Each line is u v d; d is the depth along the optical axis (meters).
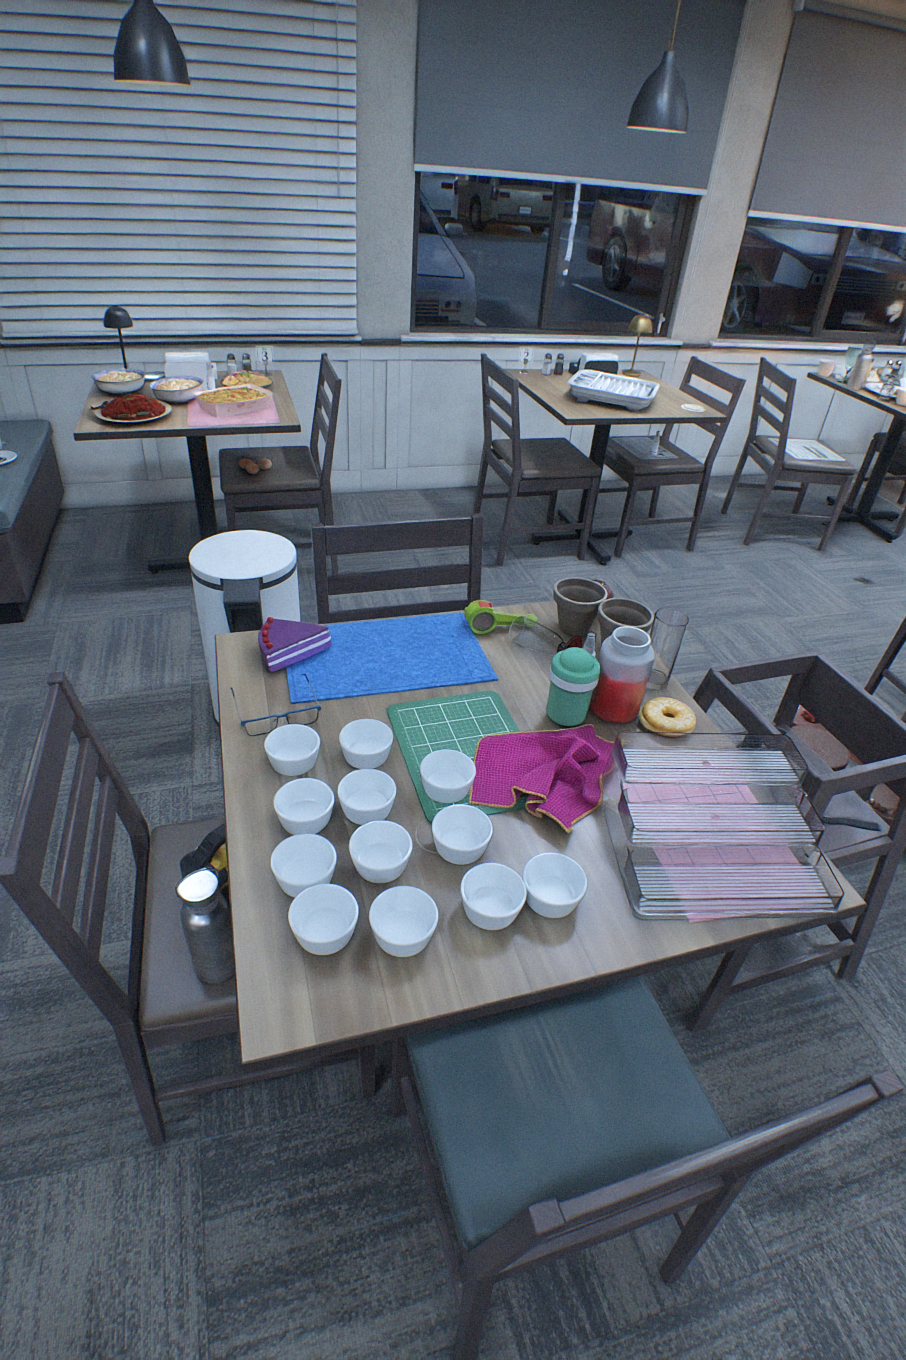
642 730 1.343
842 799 1.590
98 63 2.614
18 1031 1.532
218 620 2.080
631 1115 1.056
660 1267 1.275
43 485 3.124
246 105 2.825
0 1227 1.245
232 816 1.107
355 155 3.039
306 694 1.351
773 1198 1.376
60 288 3.005
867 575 3.623
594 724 1.347
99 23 2.549
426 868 1.055
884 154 3.680
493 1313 1.207
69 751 2.231
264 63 2.755
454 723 1.317
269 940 0.942
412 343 3.612
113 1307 1.170
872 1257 1.300
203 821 1.451
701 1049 1.615
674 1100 1.077
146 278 3.088
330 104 2.909
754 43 3.226
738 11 3.121
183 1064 1.509
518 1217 0.657
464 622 1.590
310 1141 1.409
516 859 1.080
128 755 2.237
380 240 3.300
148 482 3.631
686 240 3.739
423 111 3.031
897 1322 1.218
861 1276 1.274
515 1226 0.671
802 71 3.338
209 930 1.090
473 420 3.945
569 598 1.607
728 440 4.490
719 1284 1.258
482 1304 0.949
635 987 1.225
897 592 3.498
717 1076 1.567
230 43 2.688
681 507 4.146
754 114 3.412
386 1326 1.182
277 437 3.697
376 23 2.818
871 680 2.636
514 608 1.661
